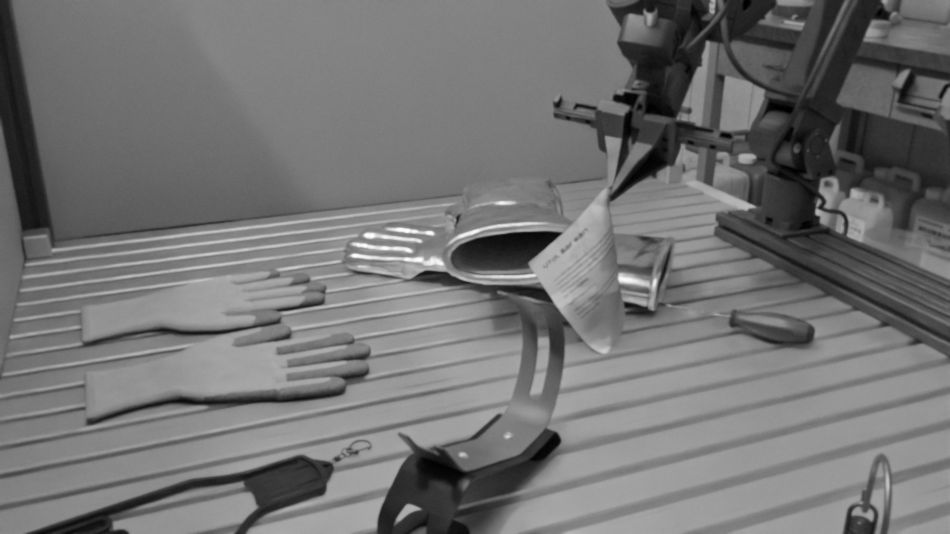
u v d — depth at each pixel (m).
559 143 1.283
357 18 1.110
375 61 1.138
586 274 0.784
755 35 2.304
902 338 0.829
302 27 1.088
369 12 1.113
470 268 0.822
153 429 0.674
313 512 0.592
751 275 0.973
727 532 0.579
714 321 0.861
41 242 1.003
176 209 1.107
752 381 0.750
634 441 0.663
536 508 0.587
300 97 1.117
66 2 0.982
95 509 0.583
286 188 1.152
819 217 1.019
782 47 2.251
